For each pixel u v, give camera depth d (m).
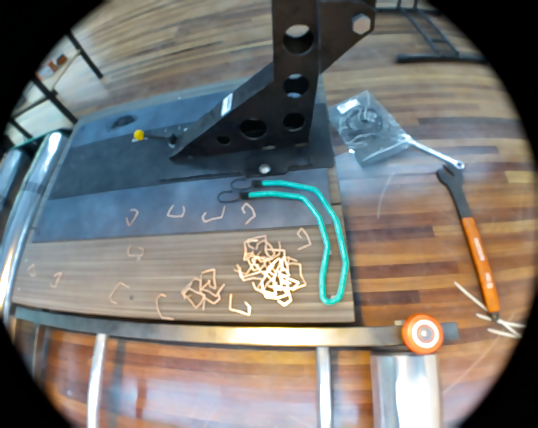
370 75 0.798
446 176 0.591
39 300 0.471
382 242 0.564
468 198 0.563
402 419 0.309
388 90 0.754
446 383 0.423
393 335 0.359
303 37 0.341
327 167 0.462
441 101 0.700
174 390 0.514
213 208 0.473
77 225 0.527
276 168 0.476
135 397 0.520
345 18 0.249
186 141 0.499
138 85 1.050
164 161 0.543
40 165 0.679
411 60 0.799
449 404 0.404
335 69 0.840
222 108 0.439
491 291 0.457
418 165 0.626
